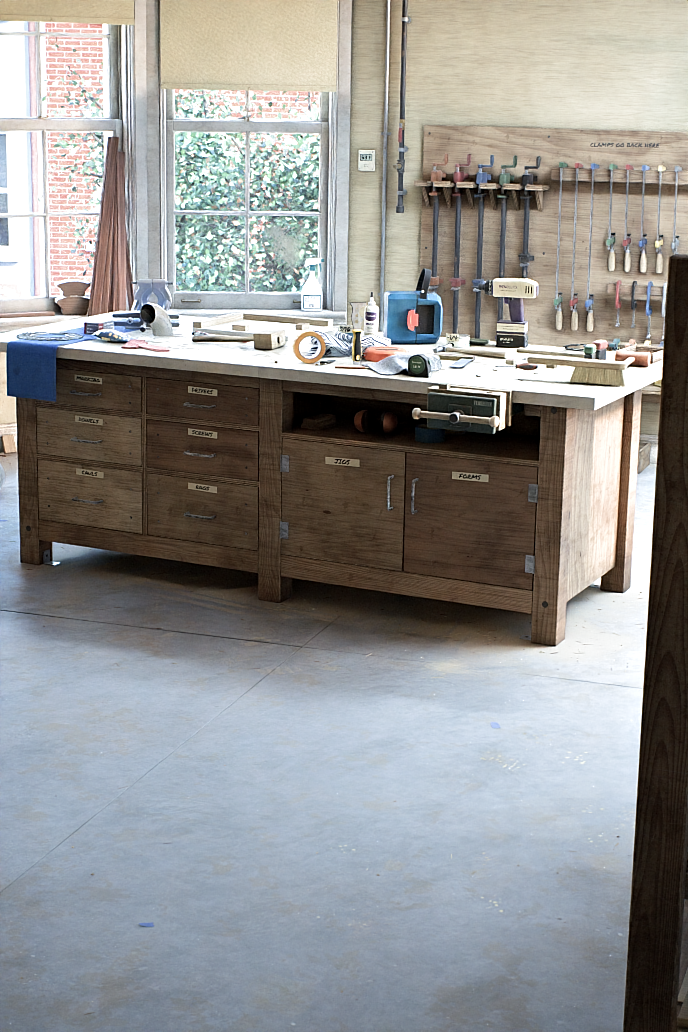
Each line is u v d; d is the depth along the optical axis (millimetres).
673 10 8454
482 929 3996
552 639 6004
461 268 9036
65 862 4297
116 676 5630
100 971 3778
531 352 6563
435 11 8817
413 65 8910
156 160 9003
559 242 8752
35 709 5326
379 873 4268
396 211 9024
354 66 9007
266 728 5204
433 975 3786
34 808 4609
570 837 4491
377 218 9141
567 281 8877
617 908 4109
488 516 6015
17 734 5122
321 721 5269
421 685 5598
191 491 6510
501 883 4226
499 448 6091
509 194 8876
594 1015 3636
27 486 6827
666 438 2179
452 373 6090
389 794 4740
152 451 6548
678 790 2272
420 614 6340
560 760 5000
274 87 8954
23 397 6619
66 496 6758
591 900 4147
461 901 4130
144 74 8894
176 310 9205
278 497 6355
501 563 6030
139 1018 3593
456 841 4455
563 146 8739
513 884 4222
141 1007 3635
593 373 5911
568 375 6092
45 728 5173
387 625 6206
